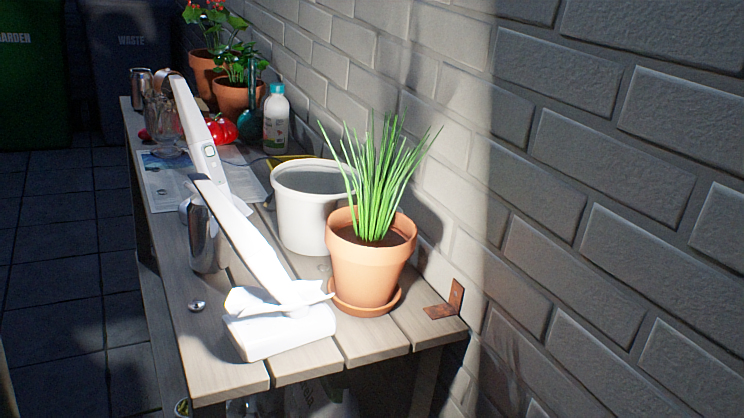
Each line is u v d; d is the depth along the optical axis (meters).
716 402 0.505
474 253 0.817
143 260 1.881
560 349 0.677
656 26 0.518
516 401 0.769
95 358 1.724
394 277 0.817
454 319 0.854
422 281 0.940
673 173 0.520
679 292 0.525
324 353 0.754
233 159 1.329
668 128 0.517
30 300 1.939
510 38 0.700
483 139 0.770
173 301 0.820
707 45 0.478
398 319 0.840
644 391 0.573
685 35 0.494
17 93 2.892
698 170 0.499
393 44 0.972
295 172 1.034
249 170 1.280
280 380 0.712
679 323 0.532
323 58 1.268
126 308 1.956
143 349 1.782
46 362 1.690
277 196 0.950
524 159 0.703
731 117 0.465
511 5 0.691
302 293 0.786
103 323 1.875
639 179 0.553
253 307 0.702
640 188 0.553
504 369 0.787
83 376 1.653
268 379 0.703
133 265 2.196
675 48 0.504
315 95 1.344
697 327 0.513
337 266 0.810
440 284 0.913
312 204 0.913
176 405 1.301
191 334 0.759
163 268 0.893
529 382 0.739
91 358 1.722
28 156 3.015
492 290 0.788
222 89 1.419
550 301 0.687
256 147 1.420
